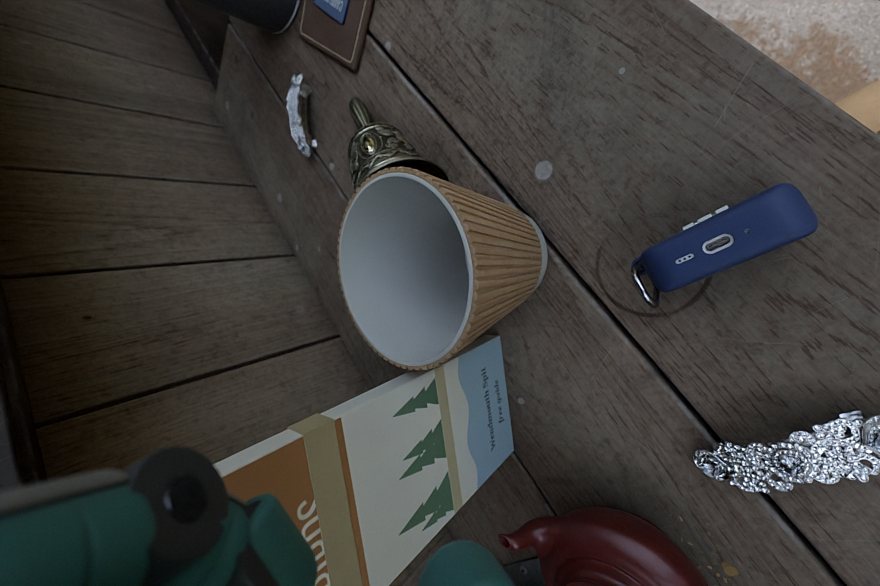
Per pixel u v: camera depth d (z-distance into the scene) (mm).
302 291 434
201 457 78
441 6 261
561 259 238
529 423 271
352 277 209
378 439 177
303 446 146
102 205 357
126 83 482
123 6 586
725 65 168
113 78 474
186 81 559
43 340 267
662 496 218
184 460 73
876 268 148
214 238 409
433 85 277
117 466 248
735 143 170
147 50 551
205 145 495
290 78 401
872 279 149
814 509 173
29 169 341
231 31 471
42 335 268
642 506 226
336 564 155
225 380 322
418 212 221
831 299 158
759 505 187
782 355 172
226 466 129
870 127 553
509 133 243
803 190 158
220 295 370
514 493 291
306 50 373
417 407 199
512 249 182
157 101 494
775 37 781
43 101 392
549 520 222
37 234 308
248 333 362
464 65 257
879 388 153
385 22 298
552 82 219
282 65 407
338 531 156
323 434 153
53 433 240
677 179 187
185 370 309
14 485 158
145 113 471
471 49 251
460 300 256
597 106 206
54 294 289
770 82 159
